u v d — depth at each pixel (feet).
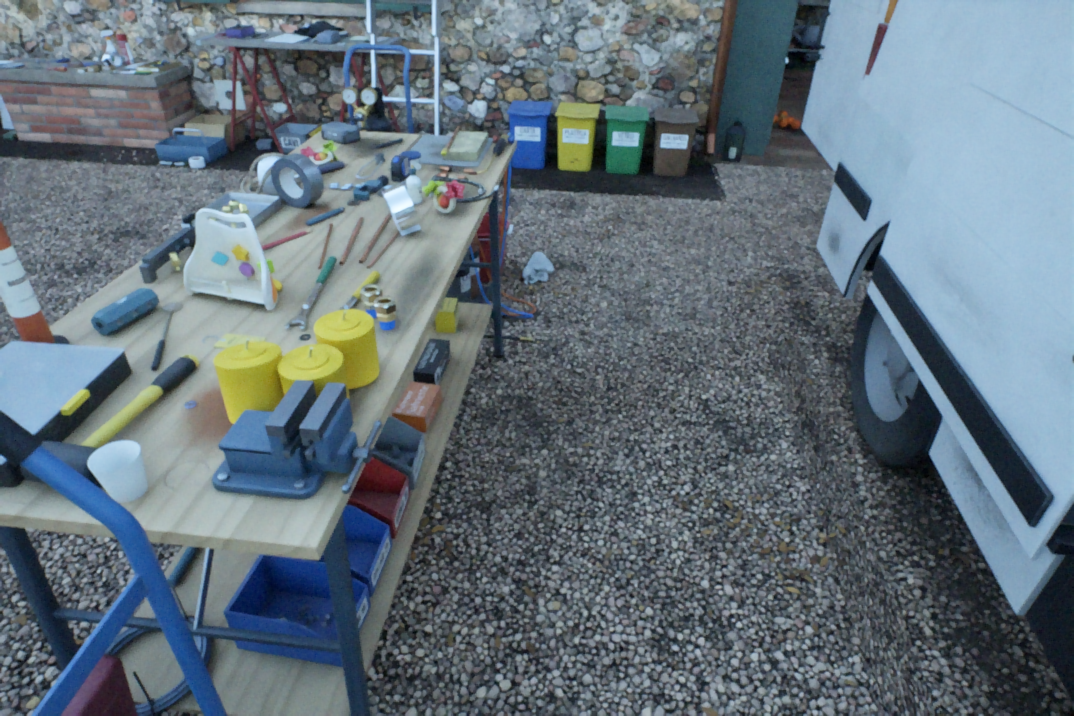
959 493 5.426
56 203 13.057
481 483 7.069
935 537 6.576
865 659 5.472
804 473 7.245
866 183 7.923
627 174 15.165
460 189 5.635
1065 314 3.867
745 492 7.003
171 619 2.579
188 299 4.490
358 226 5.488
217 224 4.364
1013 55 4.757
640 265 11.370
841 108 9.801
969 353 4.824
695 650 5.497
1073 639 4.130
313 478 3.066
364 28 15.300
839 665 5.412
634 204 13.663
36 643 5.445
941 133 5.586
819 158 16.433
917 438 6.401
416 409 6.500
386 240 5.334
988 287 4.654
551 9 14.637
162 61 15.750
